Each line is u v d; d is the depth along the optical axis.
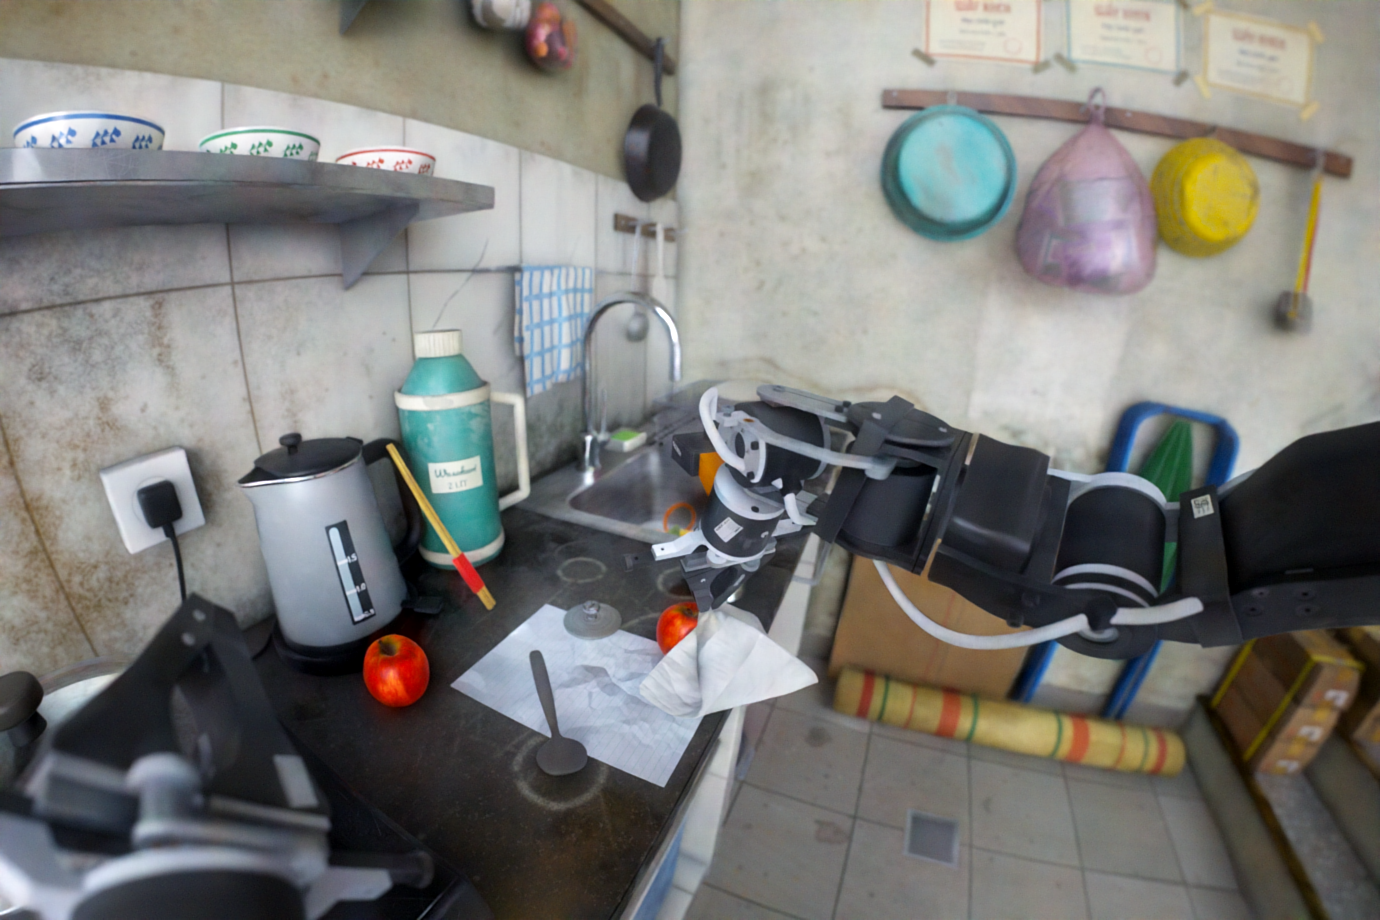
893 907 0.828
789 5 1.026
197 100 0.334
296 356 0.519
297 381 0.527
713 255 1.367
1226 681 0.948
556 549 0.733
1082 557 0.201
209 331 0.418
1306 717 0.666
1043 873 0.827
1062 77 0.814
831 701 1.442
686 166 1.309
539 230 0.866
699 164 1.292
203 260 0.394
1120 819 0.901
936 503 0.242
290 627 0.445
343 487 0.444
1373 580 0.088
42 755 0.063
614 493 1.053
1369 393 0.636
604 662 0.510
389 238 0.492
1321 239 0.618
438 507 0.626
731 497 0.345
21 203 0.179
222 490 0.462
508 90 0.717
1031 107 0.865
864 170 1.113
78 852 0.064
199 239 0.384
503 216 0.777
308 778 0.128
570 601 0.612
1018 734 1.123
